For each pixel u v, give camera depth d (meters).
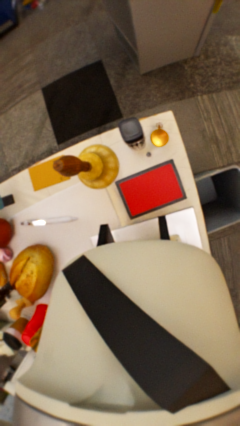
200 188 1.174
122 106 1.093
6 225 0.345
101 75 1.043
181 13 0.459
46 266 0.339
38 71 1.057
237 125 1.035
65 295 0.055
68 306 0.051
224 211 0.964
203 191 1.176
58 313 0.052
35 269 0.324
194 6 0.405
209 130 1.072
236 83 0.949
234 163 1.106
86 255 0.066
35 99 1.122
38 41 0.971
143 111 1.089
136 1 0.355
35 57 1.020
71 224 0.361
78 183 0.338
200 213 0.329
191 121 1.072
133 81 1.038
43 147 1.215
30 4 0.796
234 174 0.816
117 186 0.321
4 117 1.176
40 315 0.393
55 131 1.177
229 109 1.013
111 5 0.517
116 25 0.719
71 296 0.054
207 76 0.968
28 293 0.329
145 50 0.737
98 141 0.315
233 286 1.341
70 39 0.964
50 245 0.380
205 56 0.922
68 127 1.162
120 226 0.351
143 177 0.311
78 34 0.948
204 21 0.526
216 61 0.921
